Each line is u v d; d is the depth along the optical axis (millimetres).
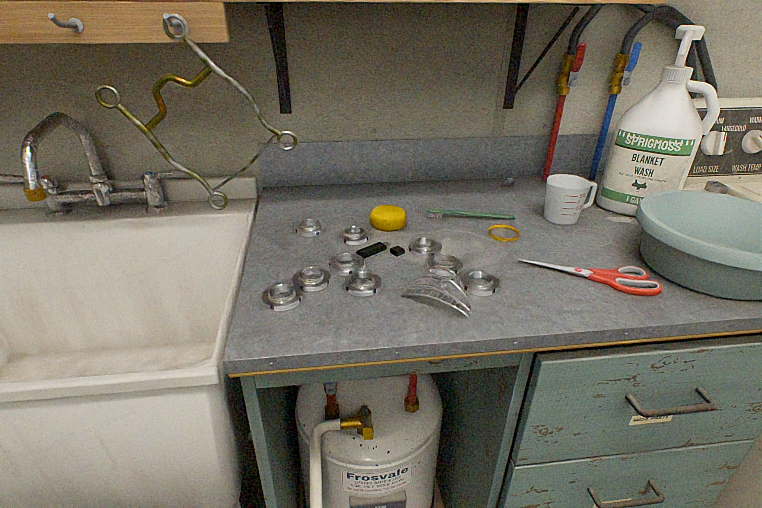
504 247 810
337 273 728
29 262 955
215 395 603
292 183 1052
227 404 651
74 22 585
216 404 613
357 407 975
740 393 742
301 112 978
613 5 948
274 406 815
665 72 836
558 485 812
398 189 1041
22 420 577
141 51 881
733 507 925
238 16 872
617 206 927
